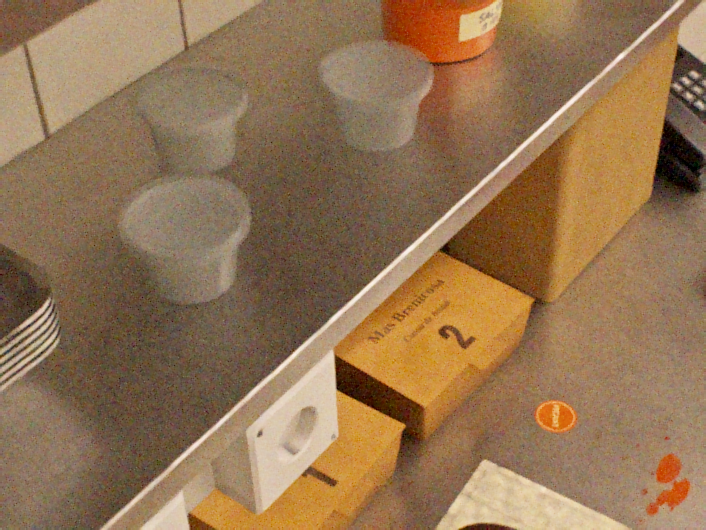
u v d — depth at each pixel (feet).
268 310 2.501
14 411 2.313
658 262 4.676
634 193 4.783
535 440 4.035
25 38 1.514
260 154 2.905
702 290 4.553
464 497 3.849
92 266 2.619
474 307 4.197
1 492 2.169
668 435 4.035
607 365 4.280
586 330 4.412
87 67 3.016
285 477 2.578
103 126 3.011
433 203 2.748
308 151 2.909
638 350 4.330
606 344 4.357
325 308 2.501
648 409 4.122
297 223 2.708
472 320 4.149
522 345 4.364
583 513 3.791
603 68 3.144
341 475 3.667
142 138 2.968
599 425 4.075
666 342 4.356
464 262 4.675
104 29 3.010
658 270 4.642
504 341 4.186
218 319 2.486
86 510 2.134
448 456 3.994
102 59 3.047
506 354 4.278
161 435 2.258
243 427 2.350
